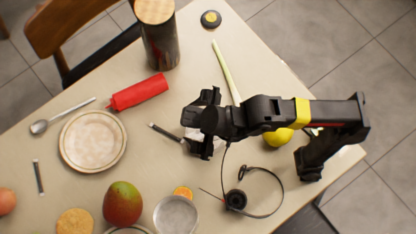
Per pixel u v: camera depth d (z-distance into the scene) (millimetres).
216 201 1932
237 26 2135
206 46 2112
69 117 2036
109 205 1826
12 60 2939
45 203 1941
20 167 1982
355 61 2899
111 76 2082
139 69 2088
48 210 1933
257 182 1950
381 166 2727
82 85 2073
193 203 1788
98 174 1969
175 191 1917
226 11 2155
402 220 2645
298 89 2052
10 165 1985
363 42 2931
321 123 1527
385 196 2681
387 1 3003
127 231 1892
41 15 2111
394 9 2987
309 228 2182
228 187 1946
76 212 1919
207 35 2126
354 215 2657
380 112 2811
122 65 2095
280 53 2921
